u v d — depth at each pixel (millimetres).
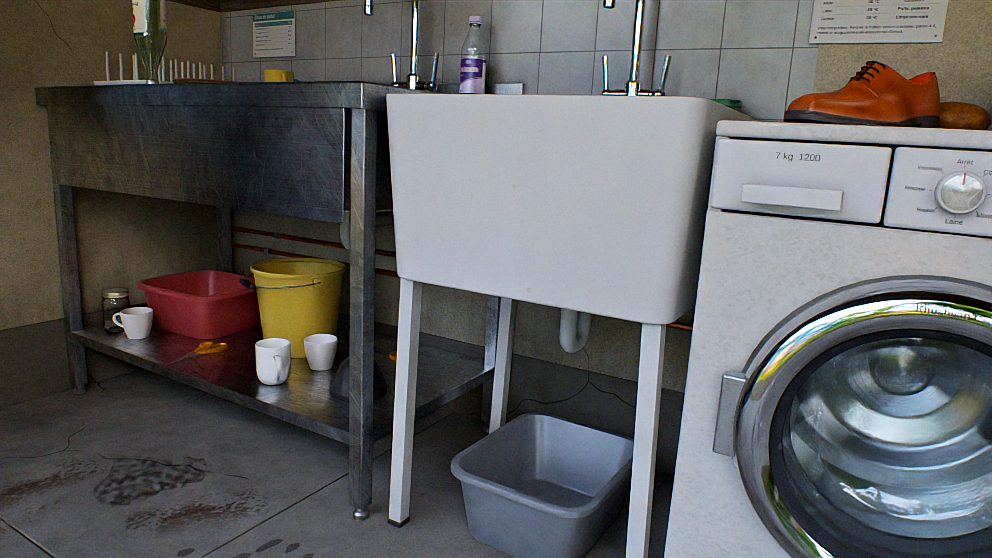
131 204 2038
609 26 1534
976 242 751
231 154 1365
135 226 2061
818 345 816
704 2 1418
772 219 864
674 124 908
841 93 906
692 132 908
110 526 1290
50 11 1748
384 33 1869
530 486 1542
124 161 1572
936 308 743
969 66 1196
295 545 1271
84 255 1934
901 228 850
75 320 1877
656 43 1485
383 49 1879
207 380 1567
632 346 1632
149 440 1663
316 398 1498
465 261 1141
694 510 983
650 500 1070
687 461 976
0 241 1730
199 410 1863
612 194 977
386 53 1876
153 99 1466
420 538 1319
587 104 967
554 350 1747
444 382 1644
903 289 769
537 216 1050
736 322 908
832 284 838
